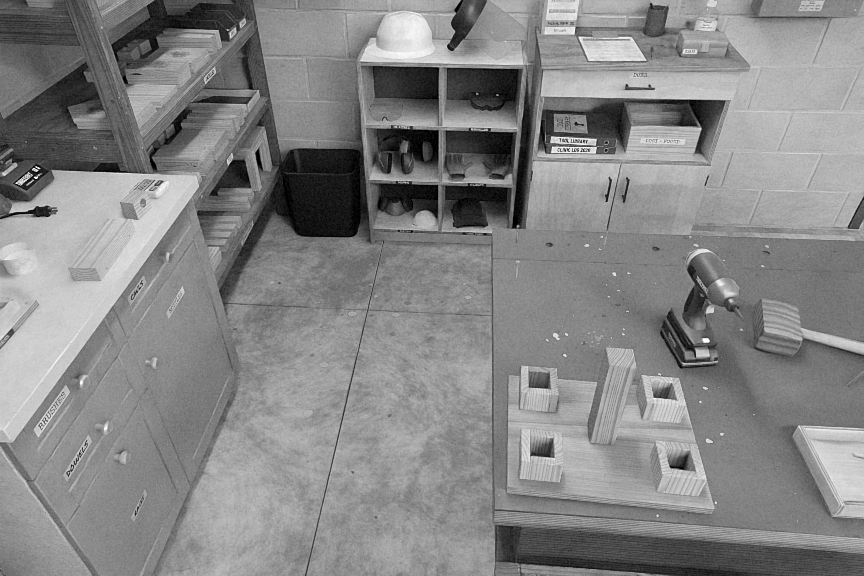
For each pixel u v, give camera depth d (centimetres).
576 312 143.3
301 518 197.1
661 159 262.4
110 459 149.9
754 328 136.6
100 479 146.3
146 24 265.1
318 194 300.4
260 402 233.8
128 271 149.0
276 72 292.0
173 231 176.9
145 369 163.8
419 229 305.9
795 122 289.0
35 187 172.6
